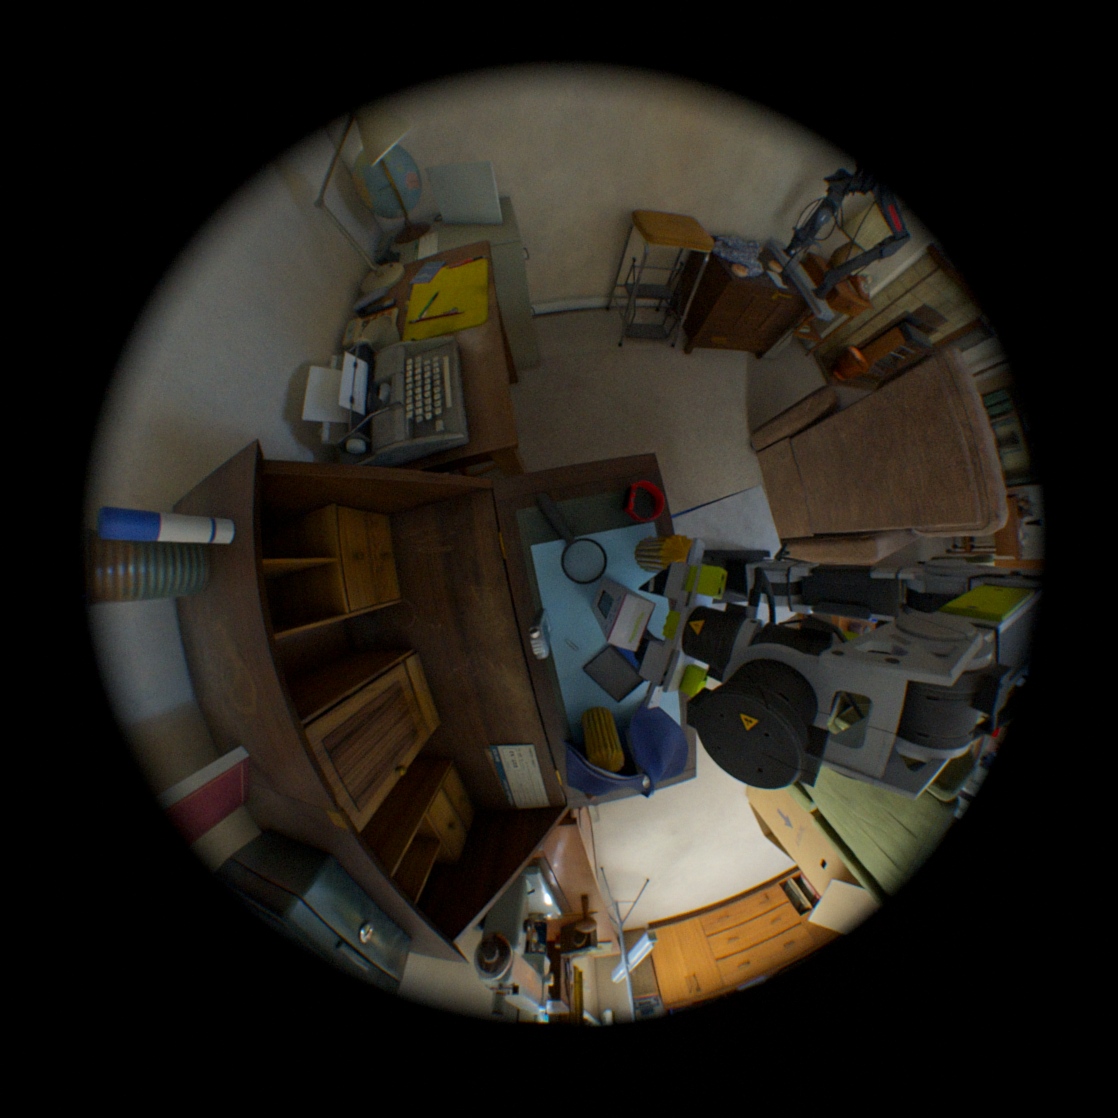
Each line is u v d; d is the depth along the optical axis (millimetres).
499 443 445
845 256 508
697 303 933
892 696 52
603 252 850
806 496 864
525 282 687
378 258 448
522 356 1114
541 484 417
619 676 400
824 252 613
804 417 754
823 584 244
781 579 304
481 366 453
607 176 475
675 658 205
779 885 910
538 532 414
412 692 352
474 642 406
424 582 410
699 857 1066
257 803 113
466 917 161
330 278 356
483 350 455
